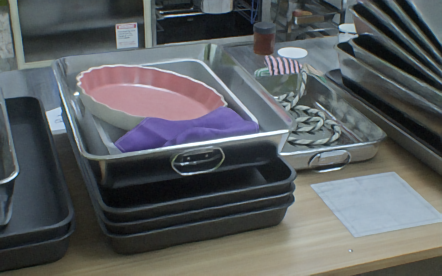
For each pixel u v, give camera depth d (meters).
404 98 1.371
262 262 1.071
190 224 1.074
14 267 1.040
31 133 1.408
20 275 1.036
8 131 1.189
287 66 2.038
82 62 1.406
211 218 1.090
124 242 1.058
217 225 1.104
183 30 3.985
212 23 4.112
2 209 1.075
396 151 1.409
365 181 1.297
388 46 1.392
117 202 1.133
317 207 1.215
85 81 1.266
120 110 1.138
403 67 1.365
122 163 1.038
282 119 1.168
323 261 1.075
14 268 1.043
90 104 1.175
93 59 1.412
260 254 1.089
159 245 1.087
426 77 1.291
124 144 1.093
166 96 1.341
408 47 1.332
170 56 1.462
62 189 1.118
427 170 1.340
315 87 1.628
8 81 2.077
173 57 1.464
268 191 1.109
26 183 1.229
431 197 1.250
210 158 1.091
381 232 1.147
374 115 1.481
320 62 2.258
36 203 1.170
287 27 4.142
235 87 1.363
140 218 1.049
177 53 1.465
